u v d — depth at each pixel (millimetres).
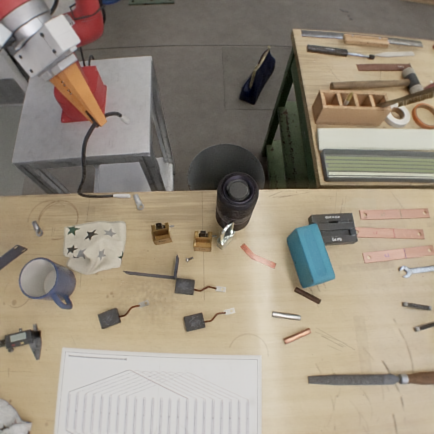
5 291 658
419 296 676
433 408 601
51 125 866
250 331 647
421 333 650
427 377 598
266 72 1806
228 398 605
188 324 632
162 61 1949
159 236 704
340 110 810
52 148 842
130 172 1416
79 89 439
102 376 611
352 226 698
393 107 878
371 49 978
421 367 628
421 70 959
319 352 636
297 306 665
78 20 632
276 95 1881
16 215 714
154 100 1116
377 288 680
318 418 595
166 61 1949
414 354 636
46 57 400
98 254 674
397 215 734
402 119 866
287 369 625
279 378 619
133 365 620
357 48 976
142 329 643
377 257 700
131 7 2117
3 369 607
